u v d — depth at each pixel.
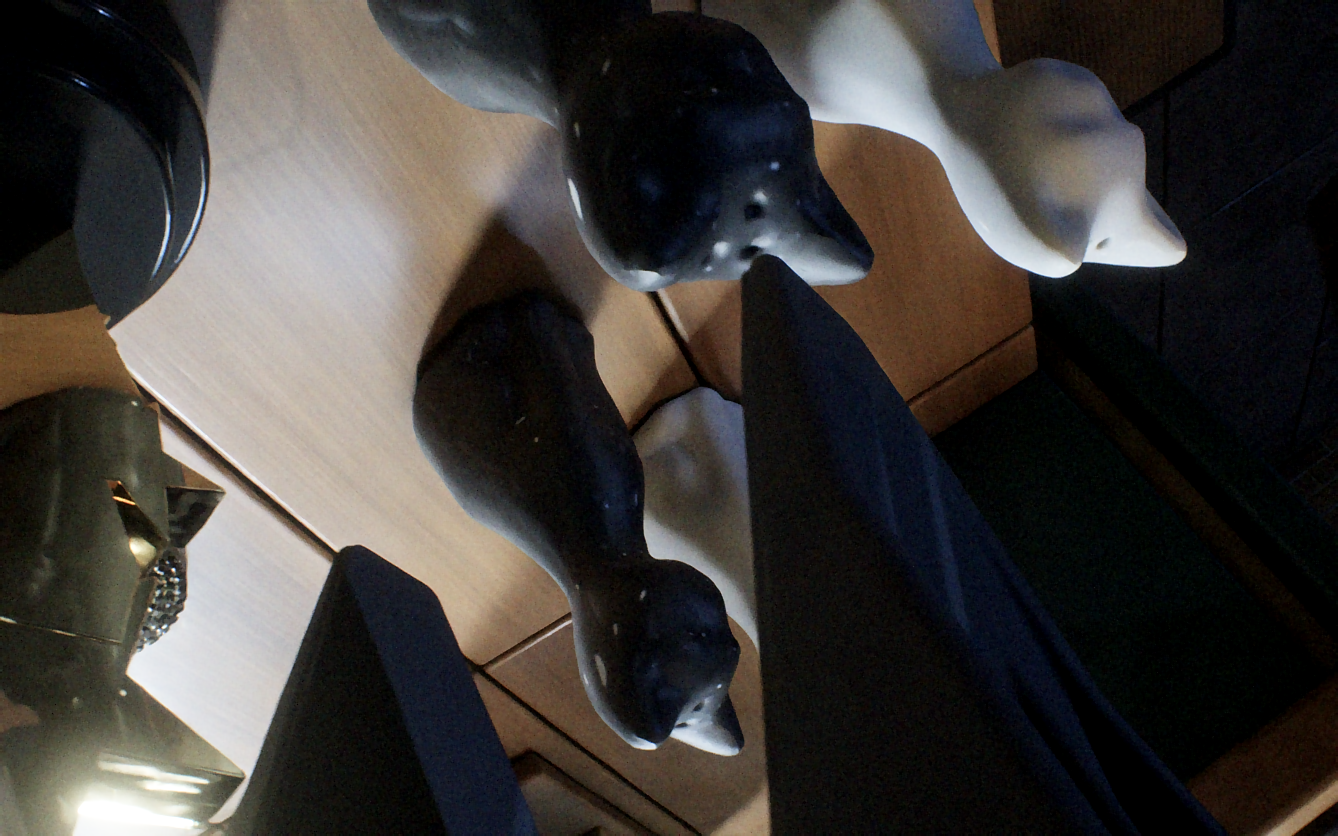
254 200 0.219
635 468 0.247
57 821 0.095
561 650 0.383
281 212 0.224
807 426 0.071
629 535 0.237
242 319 0.237
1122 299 2.264
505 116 0.234
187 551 0.274
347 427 0.272
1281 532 0.340
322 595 0.112
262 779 0.097
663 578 0.220
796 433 0.071
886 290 0.331
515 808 0.115
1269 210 2.309
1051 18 1.613
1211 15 1.771
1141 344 0.394
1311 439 3.395
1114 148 0.168
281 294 0.237
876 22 0.193
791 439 0.071
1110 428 0.398
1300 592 0.339
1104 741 0.081
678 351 0.309
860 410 0.081
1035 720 0.073
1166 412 0.376
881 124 0.207
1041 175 0.166
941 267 0.335
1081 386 0.411
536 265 0.265
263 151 0.213
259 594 0.297
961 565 0.081
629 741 0.203
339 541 0.297
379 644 0.112
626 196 0.125
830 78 0.206
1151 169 2.007
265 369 0.249
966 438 0.394
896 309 0.339
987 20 0.276
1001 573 0.085
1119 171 0.168
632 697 0.204
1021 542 0.366
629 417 0.317
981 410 0.398
